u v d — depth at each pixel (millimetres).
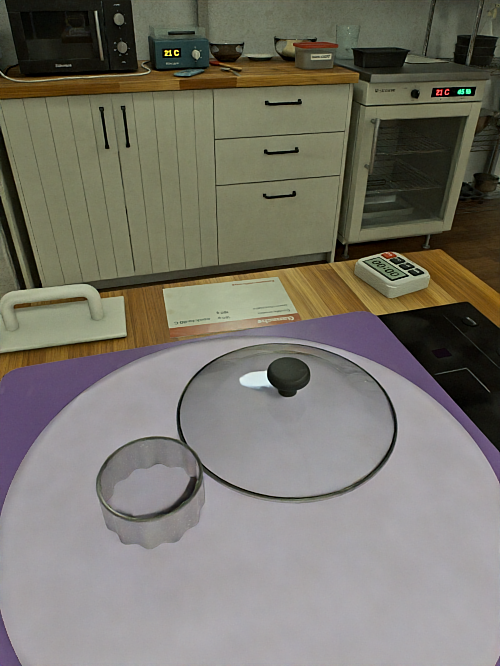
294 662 267
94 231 2175
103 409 425
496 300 604
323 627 282
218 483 364
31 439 400
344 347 504
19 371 469
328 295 609
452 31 2804
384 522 338
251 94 2032
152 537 315
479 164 3355
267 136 2152
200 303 591
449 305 586
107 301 581
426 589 300
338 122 2198
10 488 358
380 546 324
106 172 2049
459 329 546
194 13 2420
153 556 317
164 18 2396
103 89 1862
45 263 2195
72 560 314
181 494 356
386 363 484
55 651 270
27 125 1872
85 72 2055
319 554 319
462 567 312
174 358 483
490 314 578
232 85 1979
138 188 2123
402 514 343
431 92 2203
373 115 2187
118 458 351
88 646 273
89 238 2186
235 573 308
